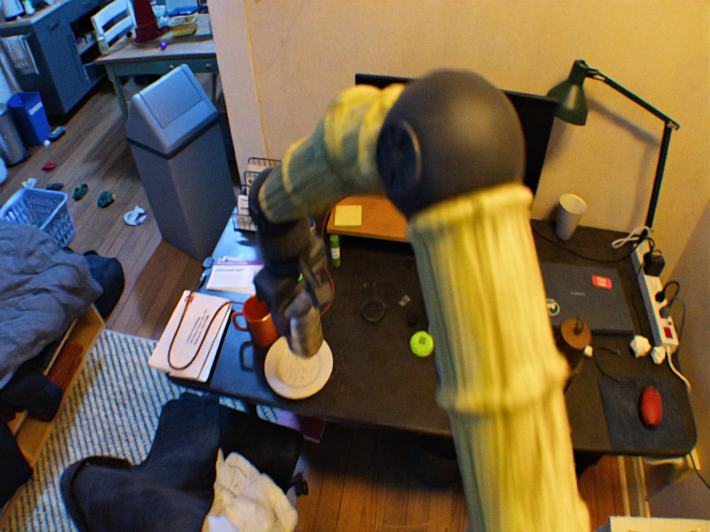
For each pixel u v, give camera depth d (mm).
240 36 1200
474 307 254
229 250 1350
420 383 1047
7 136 3034
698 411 1163
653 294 1135
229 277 1267
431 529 1500
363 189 361
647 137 1150
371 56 1189
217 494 1104
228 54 1242
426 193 260
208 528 844
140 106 1851
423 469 1528
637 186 1258
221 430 1291
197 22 2759
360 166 317
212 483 1124
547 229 1367
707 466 1075
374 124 307
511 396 244
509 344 250
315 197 430
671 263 1409
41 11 3001
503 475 252
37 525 1466
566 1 981
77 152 3225
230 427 1298
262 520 1072
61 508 1517
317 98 1303
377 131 304
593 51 1042
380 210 1300
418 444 1425
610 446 910
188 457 1186
